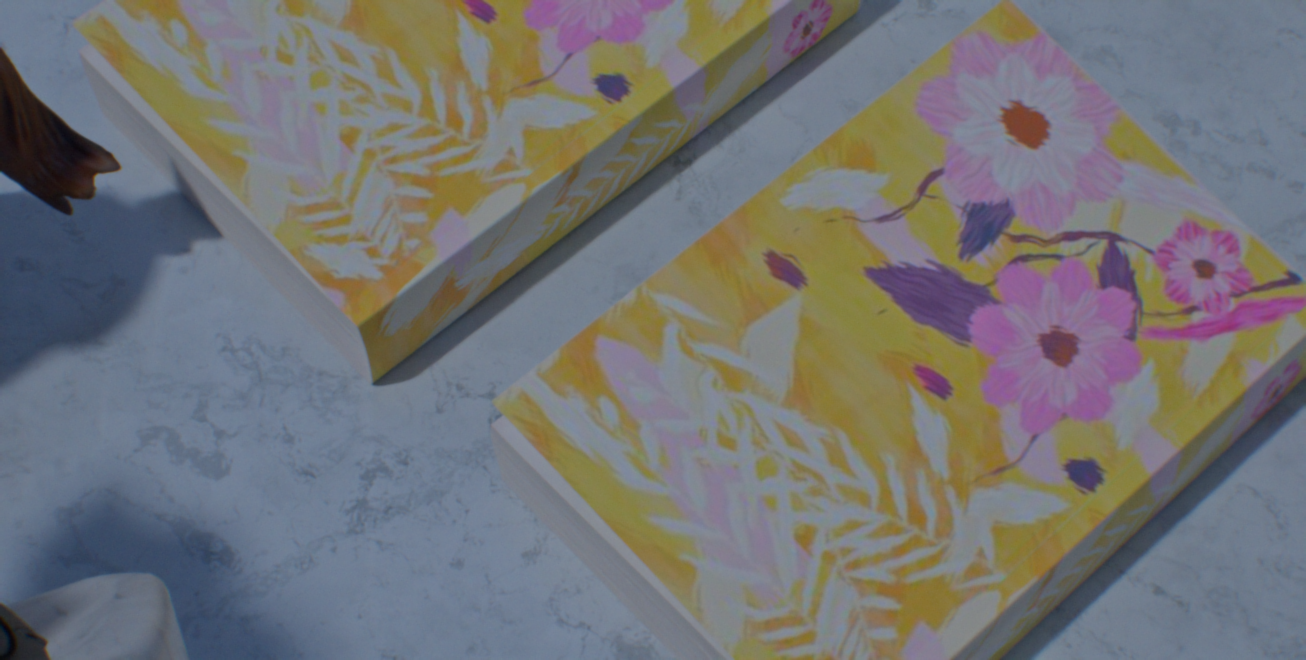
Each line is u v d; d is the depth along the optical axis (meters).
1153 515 0.628
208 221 0.677
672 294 0.618
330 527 0.626
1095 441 0.610
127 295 0.663
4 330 0.657
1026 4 0.725
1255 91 0.708
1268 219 0.684
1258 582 0.622
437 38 0.669
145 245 0.672
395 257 0.637
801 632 0.577
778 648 0.574
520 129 0.659
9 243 0.672
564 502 0.603
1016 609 0.589
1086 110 0.655
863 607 0.582
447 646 0.609
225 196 0.648
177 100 0.653
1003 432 0.608
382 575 0.619
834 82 0.707
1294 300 0.635
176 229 0.675
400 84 0.661
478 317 0.662
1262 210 0.685
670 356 0.609
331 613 0.613
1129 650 0.611
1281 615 0.617
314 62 0.662
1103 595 0.619
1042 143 0.649
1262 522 0.632
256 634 0.610
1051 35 0.718
